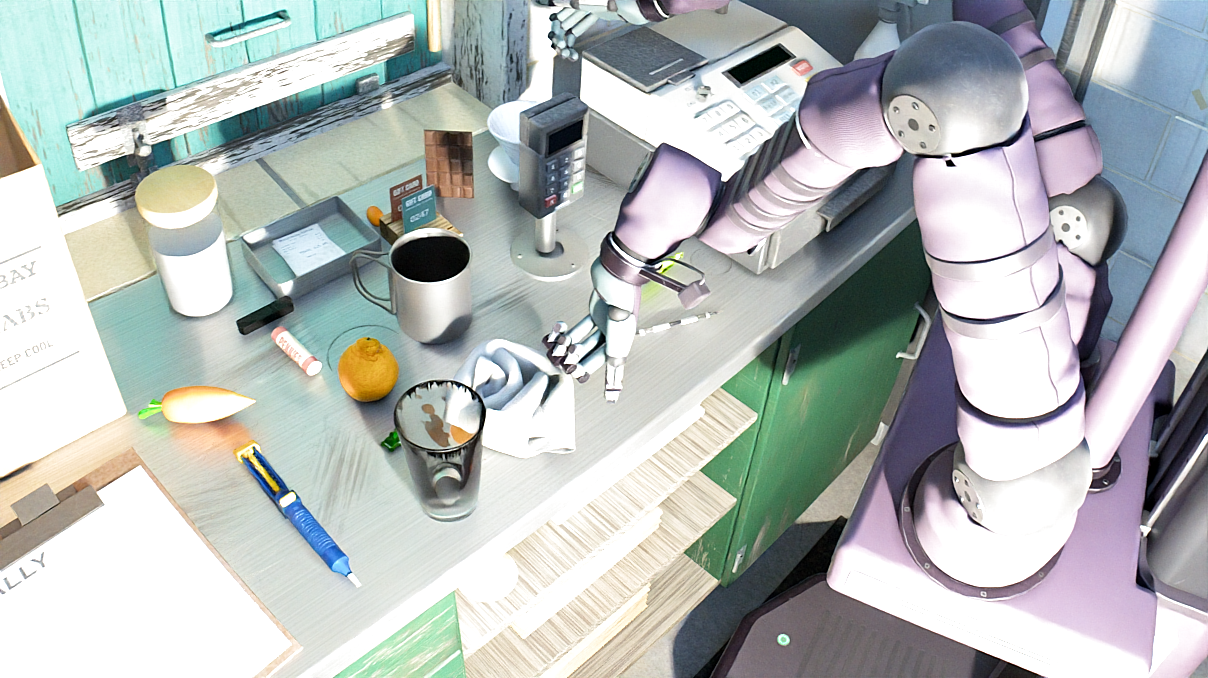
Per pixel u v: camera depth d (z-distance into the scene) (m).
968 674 1.322
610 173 1.423
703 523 1.433
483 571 1.040
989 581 0.735
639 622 1.516
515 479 0.931
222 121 1.325
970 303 0.617
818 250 1.330
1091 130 1.016
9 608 0.699
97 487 0.824
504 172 1.360
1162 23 1.966
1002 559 0.707
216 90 1.280
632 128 1.369
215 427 0.926
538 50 1.553
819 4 1.809
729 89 1.373
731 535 1.538
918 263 1.637
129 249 1.153
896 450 0.912
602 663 1.435
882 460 0.902
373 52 1.484
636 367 1.098
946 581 0.765
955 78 0.575
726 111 1.328
